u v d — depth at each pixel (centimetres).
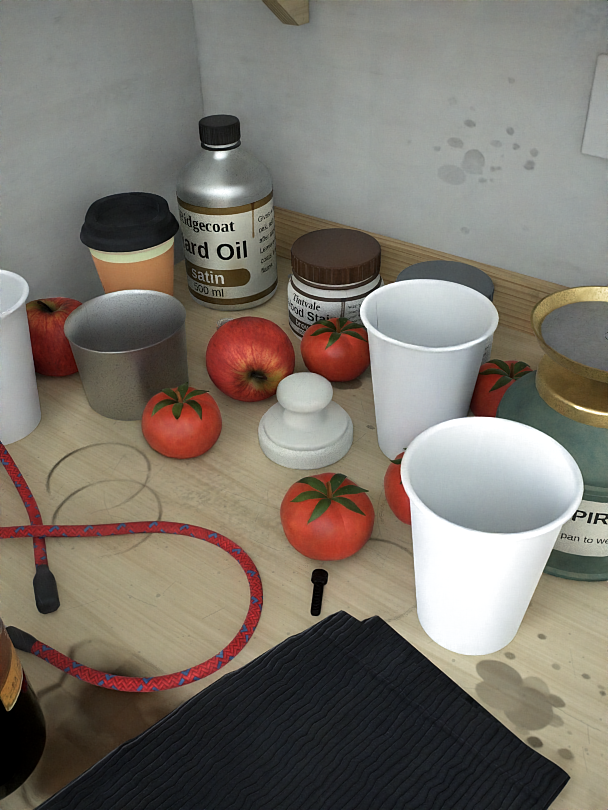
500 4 58.2
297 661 43.1
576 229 63.9
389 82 66.9
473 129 64.7
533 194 64.5
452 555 38.3
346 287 65.0
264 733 39.7
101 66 68.4
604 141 58.1
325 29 67.9
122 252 62.7
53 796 37.3
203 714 40.6
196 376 65.9
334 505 47.6
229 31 73.8
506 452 43.2
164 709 41.5
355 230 69.1
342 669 42.6
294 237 80.0
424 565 41.0
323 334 62.5
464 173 67.2
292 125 75.2
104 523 52.6
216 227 68.5
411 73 65.3
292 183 78.9
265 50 72.6
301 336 68.7
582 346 43.0
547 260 66.8
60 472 56.7
